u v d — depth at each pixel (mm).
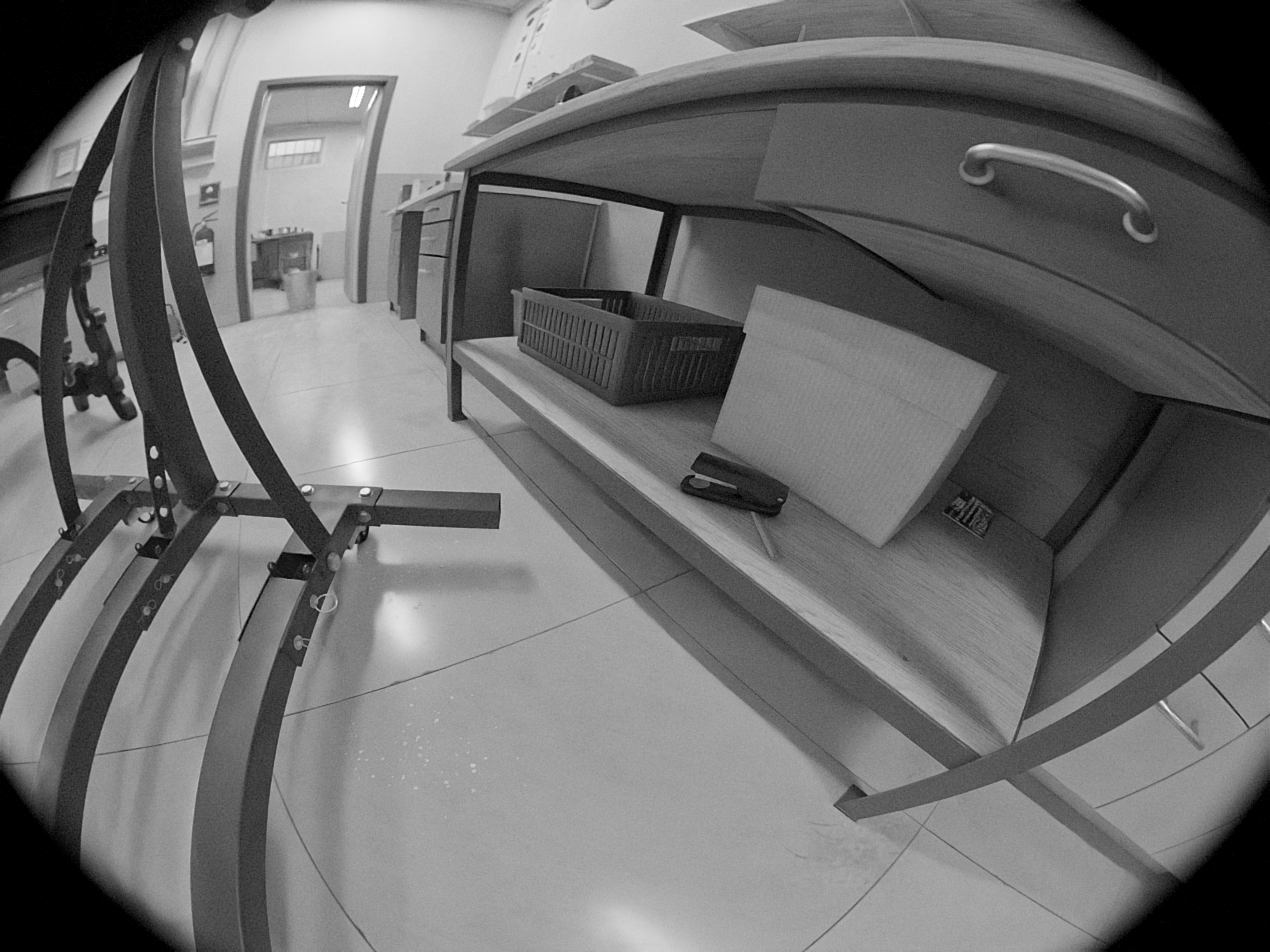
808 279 846
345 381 1169
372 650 453
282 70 712
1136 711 107
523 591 605
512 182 706
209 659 339
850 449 457
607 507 823
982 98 91
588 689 479
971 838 265
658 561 713
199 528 417
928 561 451
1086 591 420
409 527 671
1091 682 251
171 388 337
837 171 182
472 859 249
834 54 110
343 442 860
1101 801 182
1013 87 65
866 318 384
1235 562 113
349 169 3242
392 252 1715
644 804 347
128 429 694
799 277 861
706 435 648
